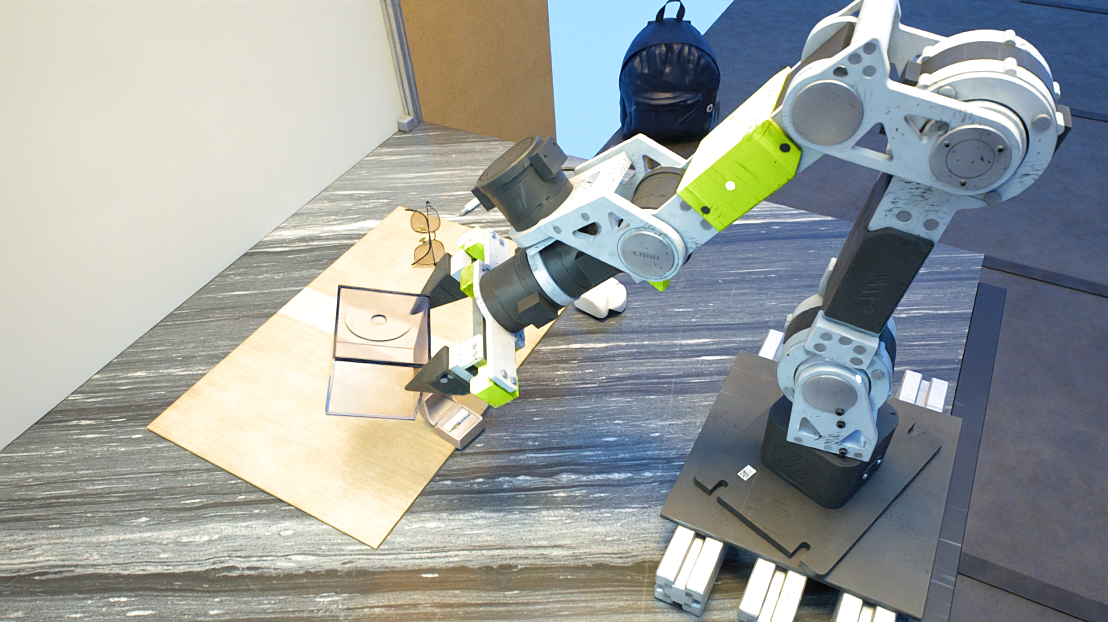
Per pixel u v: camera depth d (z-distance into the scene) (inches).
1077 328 76.59
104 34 28.68
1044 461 65.60
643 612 24.03
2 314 28.38
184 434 29.87
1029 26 126.02
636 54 96.98
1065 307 78.79
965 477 27.09
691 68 96.03
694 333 32.69
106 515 27.52
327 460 28.65
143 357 33.25
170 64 31.49
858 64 14.79
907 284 18.06
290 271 37.00
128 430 30.33
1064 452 66.14
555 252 22.25
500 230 38.52
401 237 38.27
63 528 27.21
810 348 20.25
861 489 24.29
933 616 23.58
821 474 23.09
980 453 66.52
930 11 131.80
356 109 42.31
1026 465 65.40
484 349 22.79
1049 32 124.14
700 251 36.59
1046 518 61.71
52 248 29.36
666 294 34.53
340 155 42.27
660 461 28.08
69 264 30.17
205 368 32.59
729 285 34.76
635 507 26.75
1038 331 76.56
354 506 27.15
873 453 22.97
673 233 19.39
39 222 28.61
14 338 29.06
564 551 25.67
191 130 33.34
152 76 30.94
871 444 21.72
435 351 32.46
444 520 26.74
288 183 39.42
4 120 26.46
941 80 15.00
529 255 22.04
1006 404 70.20
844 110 15.44
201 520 27.19
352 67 41.05
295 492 27.69
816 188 95.83
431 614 24.31
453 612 24.32
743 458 25.36
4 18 25.49
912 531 23.54
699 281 35.05
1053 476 64.49
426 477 27.90
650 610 24.06
